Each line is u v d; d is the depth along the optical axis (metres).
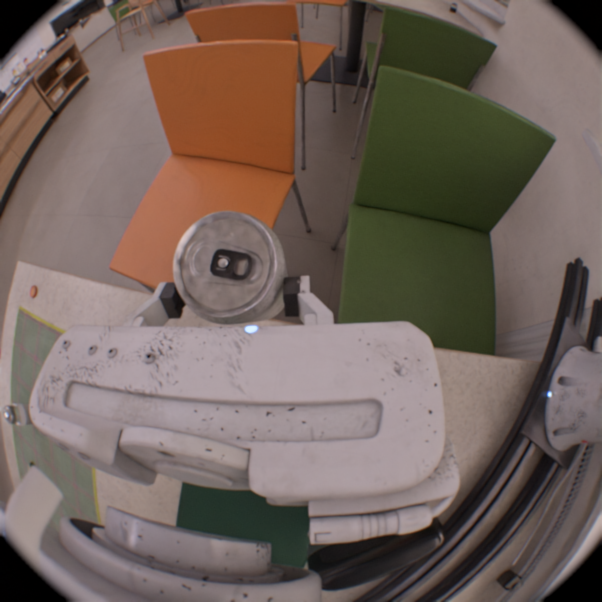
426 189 0.581
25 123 1.132
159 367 0.109
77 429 0.072
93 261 1.158
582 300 0.294
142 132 1.365
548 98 0.488
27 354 0.319
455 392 0.311
